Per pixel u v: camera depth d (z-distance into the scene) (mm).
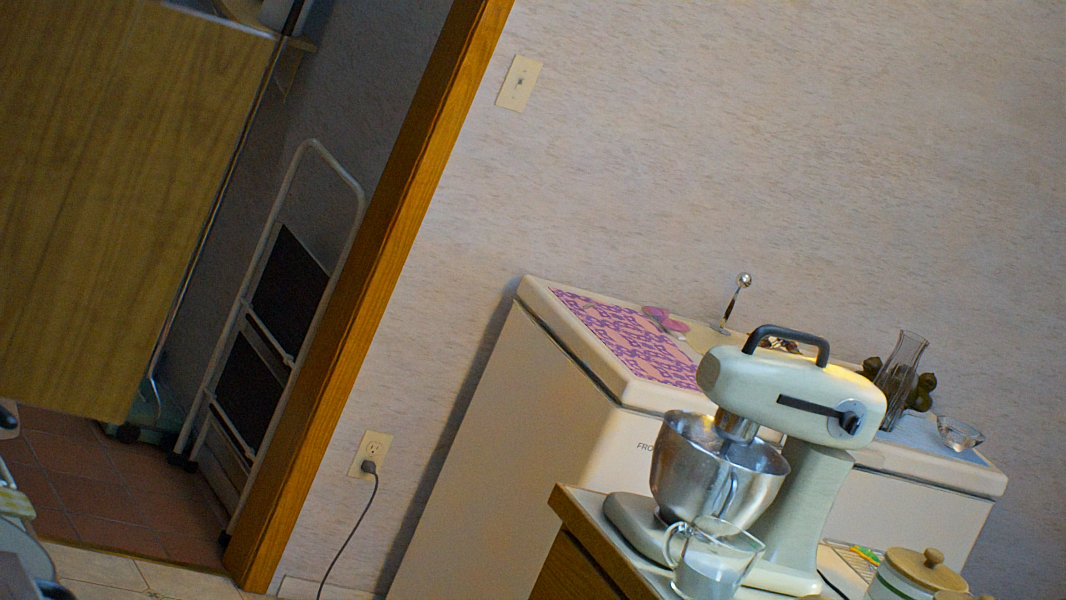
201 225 2664
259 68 2622
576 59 5742
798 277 6194
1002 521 6734
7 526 3349
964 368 6492
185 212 2652
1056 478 6747
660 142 5905
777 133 6015
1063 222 6433
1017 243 6404
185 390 6682
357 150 6194
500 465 5707
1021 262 6431
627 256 5989
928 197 6248
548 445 5568
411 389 5907
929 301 6370
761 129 5995
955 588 4120
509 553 5600
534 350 5696
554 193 5851
